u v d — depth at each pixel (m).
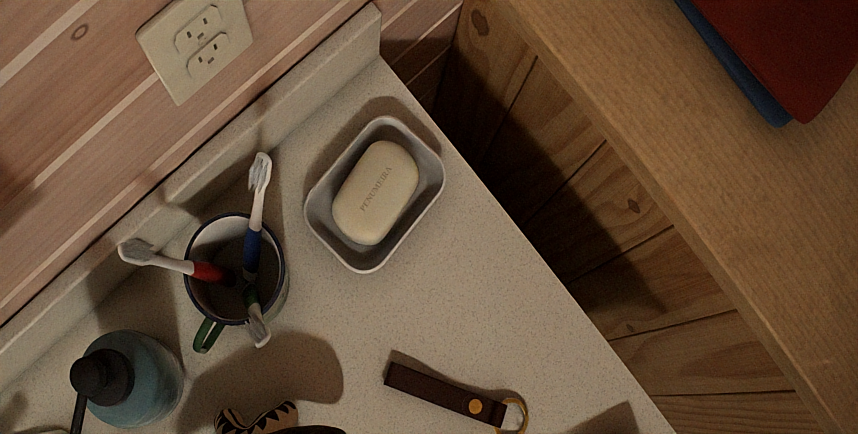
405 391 0.684
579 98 0.713
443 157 0.747
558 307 0.710
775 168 0.671
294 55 0.666
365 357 0.704
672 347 0.964
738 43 0.656
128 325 0.714
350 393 0.696
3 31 0.362
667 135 0.681
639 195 0.802
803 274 0.646
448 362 0.701
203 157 0.659
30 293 0.627
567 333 0.704
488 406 0.682
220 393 0.698
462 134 1.199
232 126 0.665
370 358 0.703
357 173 0.709
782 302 0.640
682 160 0.675
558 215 1.051
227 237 0.706
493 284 0.717
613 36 0.705
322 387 0.698
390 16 0.769
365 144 0.741
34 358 0.695
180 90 0.542
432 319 0.711
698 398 0.984
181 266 0.615
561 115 0.856
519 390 0.693
